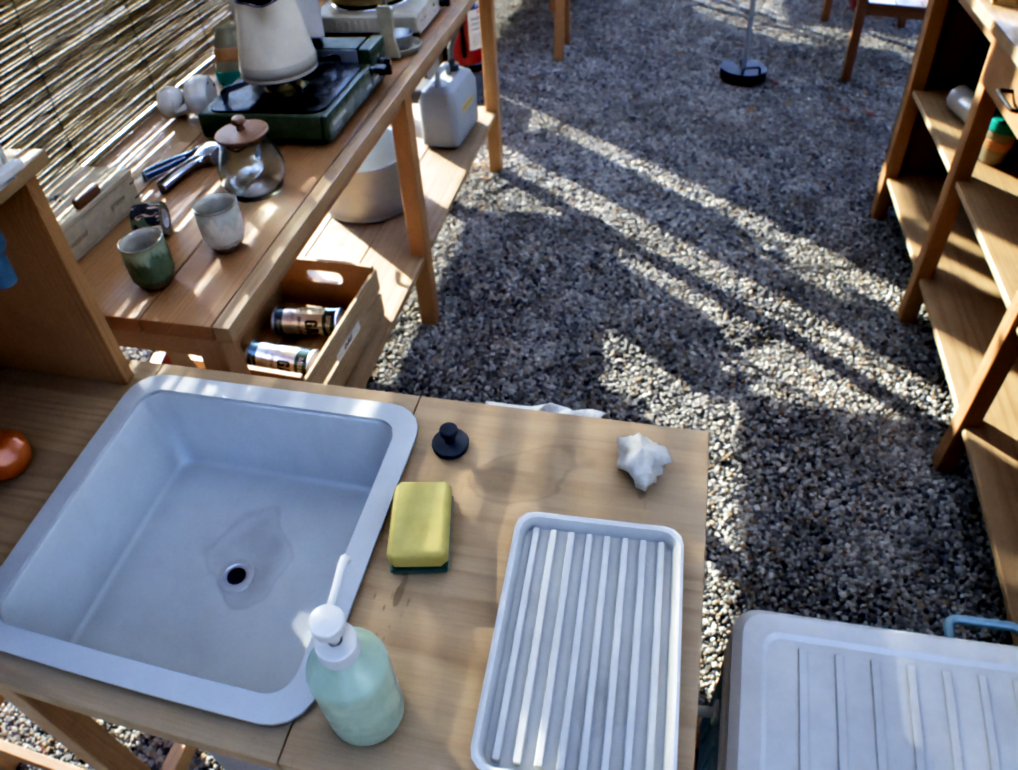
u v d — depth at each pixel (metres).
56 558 0.830
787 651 0.803
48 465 0.899
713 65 3.425
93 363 0.978
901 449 1.759
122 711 0.674
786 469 1.734
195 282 1.121
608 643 0.701
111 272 1.156
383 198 2.083
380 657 0.599
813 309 2.146
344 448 0.962
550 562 0.758
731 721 0.759
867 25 3.789
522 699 0.667
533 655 0.688
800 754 0.722
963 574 1.528
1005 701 0.740
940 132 1.938
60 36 1.294
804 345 2.058
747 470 1.763
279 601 0.887
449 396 1.969
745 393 1.922
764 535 1.633
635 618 0.710
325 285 1.801
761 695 0.767
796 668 0.789
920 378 1.920
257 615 0.875
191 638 0.856
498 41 3.747
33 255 0.855
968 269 1.987
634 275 2.297
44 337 0.963
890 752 0.716
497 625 0.704
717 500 1.687
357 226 2.127
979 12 1.559
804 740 0.731
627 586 0.743
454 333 2.138
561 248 2.415
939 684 0.761
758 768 0.714
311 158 1.381
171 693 0.678
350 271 1.748
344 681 0.576
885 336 2.047
